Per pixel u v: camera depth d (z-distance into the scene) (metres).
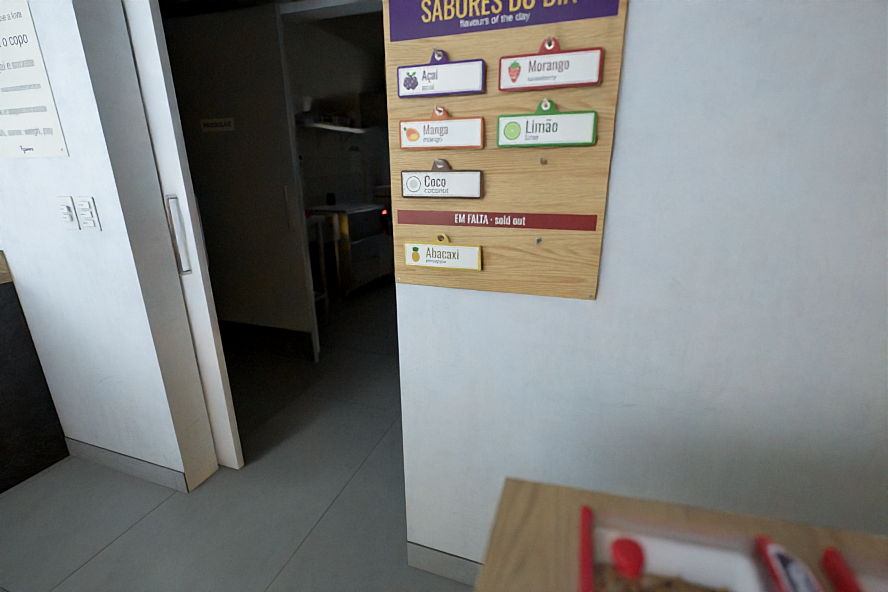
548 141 0.848
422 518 1.315
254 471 1.829
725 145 0.777
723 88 0.754
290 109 2.356
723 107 0.762
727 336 0.870
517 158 0.893
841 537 0.415
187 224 1.504
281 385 2.552
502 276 0.980
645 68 0.784
